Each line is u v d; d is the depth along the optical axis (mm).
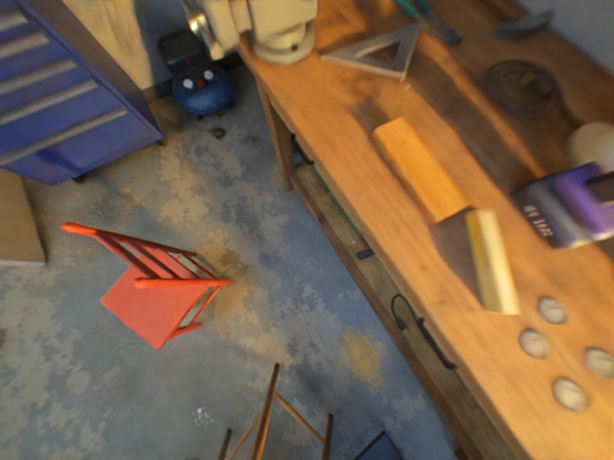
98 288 1164
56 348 1079
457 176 379
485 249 315
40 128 951
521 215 359
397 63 441
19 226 1171
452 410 857
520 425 275
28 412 1001
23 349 1076
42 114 915
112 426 989
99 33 1128
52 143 1002
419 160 366
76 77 875
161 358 1071
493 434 835
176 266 892
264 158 1412
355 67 452
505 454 818
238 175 1373
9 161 972
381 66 440
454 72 451
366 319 1134
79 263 1202
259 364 1068
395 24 492
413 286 323
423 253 338
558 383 287
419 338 931
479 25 494
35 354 1070
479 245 327
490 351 299
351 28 486
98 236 643
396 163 366
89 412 1004
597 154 370
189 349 1084
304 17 420
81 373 1049
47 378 1041
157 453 963
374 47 457
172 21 1240
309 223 1285
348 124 409
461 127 410
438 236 346
